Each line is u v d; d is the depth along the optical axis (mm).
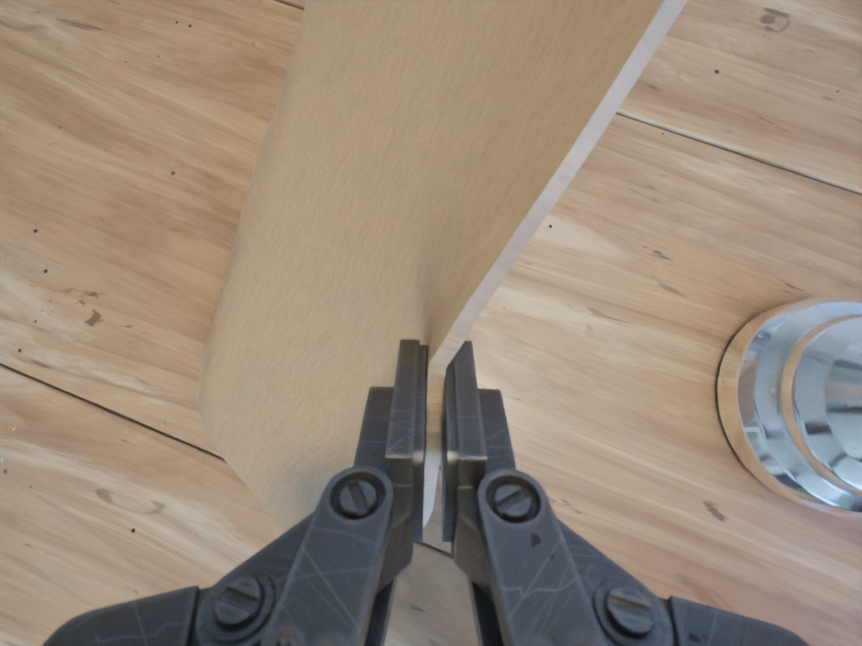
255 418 178
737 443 210
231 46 259
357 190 144
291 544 69
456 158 107
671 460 218
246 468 182
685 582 209
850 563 209
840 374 181
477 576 78
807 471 191
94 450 224
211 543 216
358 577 59
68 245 242
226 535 216
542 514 68
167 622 61
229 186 245
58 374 231
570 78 78
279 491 174
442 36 118
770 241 234
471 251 91
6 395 229
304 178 163
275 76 256
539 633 54
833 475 184
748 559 210
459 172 105
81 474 222
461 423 82
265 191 178
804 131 243
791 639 61
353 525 66
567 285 233
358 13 147
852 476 181
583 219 238
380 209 136
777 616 206
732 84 248
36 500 221
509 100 92
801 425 186
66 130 253
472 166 100
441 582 211
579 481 217
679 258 234
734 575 209
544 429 221
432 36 121
